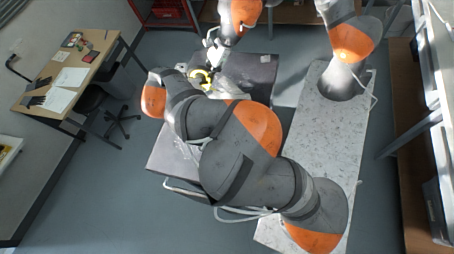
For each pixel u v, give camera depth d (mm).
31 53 1894
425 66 1270
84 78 1807
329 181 682
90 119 2525
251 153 392
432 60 1196
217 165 395
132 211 1979
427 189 1436
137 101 2589
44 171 2131
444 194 982
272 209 551
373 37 904
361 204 1686
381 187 1716
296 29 2683
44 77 1902
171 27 3137
